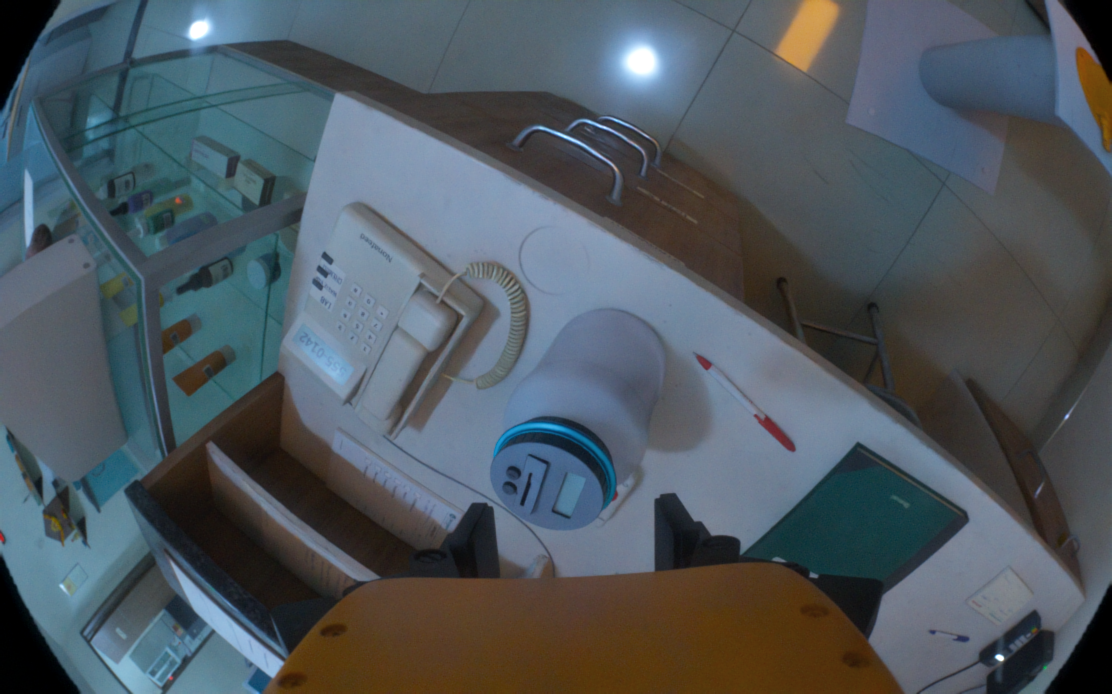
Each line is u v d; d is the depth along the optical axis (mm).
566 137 536
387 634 71
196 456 512
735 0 898
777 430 463
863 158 960
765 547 515
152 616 3467
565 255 463
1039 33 558
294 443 731
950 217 931
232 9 1226
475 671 60
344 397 551
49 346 318
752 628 67
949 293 1003
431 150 457
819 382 438
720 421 487
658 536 162
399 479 662
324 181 507
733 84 990
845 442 453
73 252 356
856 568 492
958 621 504
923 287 1025
